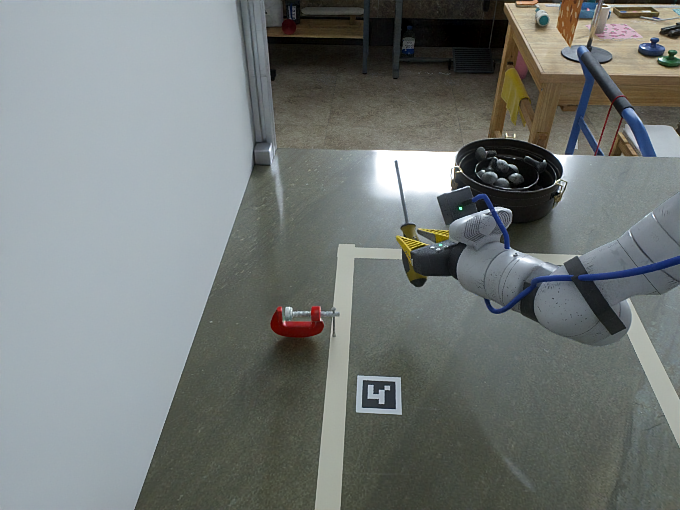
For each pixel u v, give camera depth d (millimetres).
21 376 435
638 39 2243
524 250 1033
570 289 574
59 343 487
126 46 599
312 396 784
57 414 488
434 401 778
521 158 1208
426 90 3819
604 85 1514
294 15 4018
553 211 1128
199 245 879
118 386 607
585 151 3168
